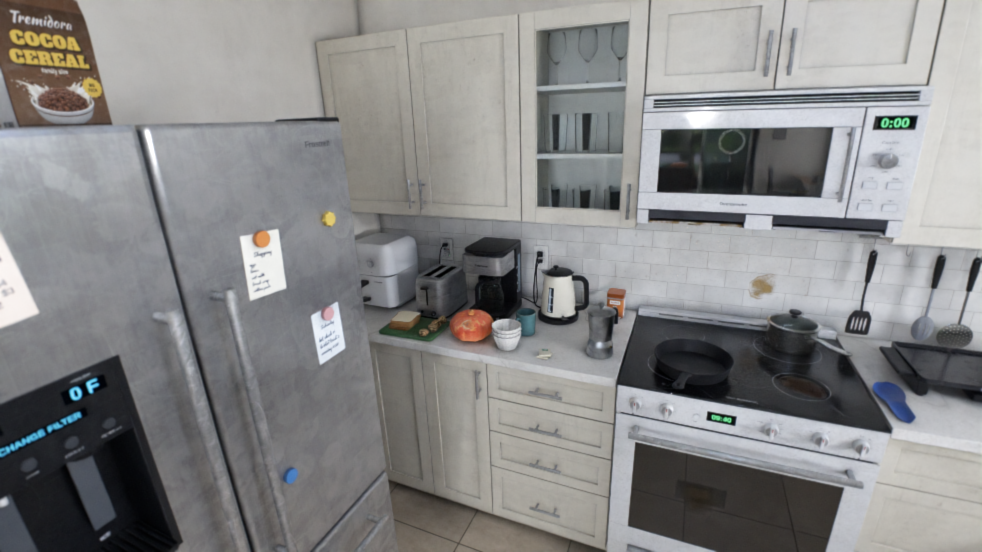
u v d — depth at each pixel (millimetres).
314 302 1047
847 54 1266
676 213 1510
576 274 2128
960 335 1545
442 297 1987
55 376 607
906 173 1230
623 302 1952
